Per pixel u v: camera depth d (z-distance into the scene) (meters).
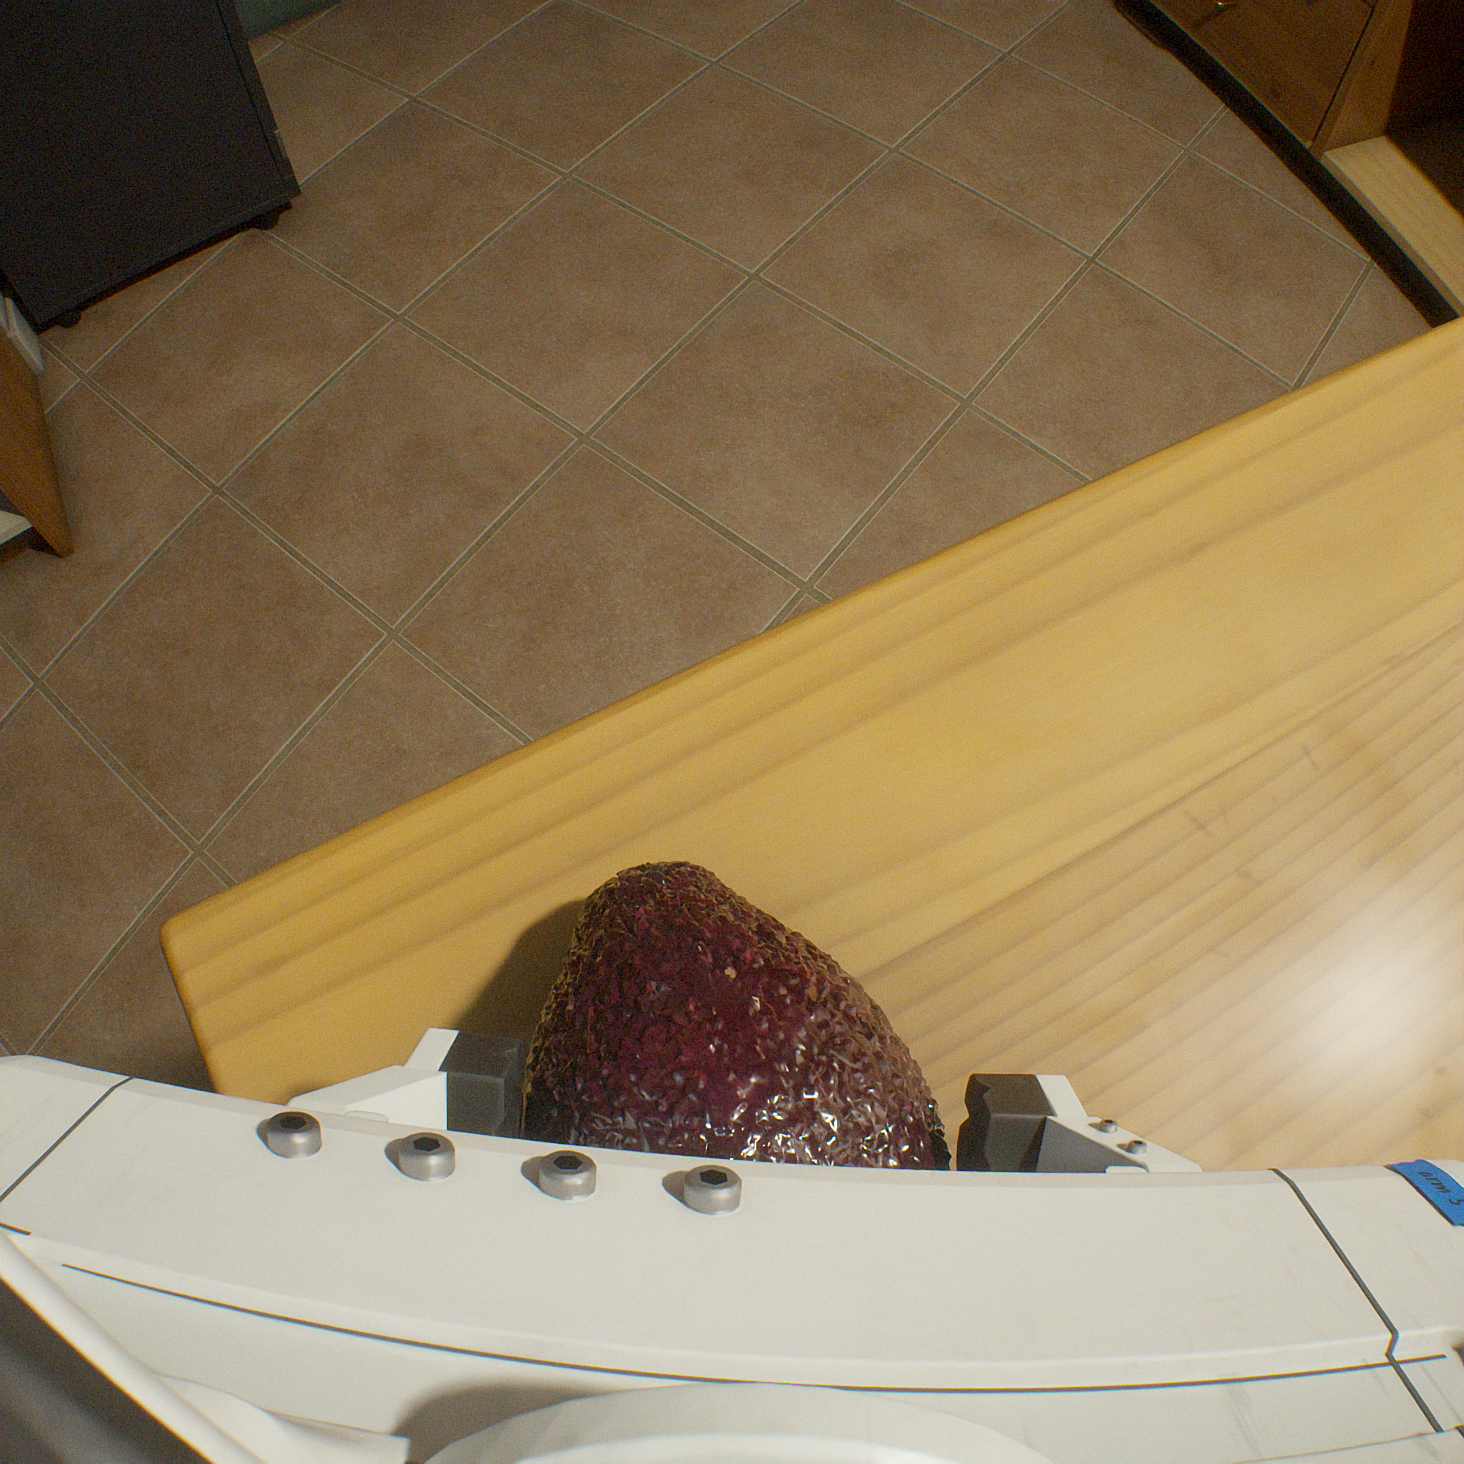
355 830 0.246
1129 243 1.488
